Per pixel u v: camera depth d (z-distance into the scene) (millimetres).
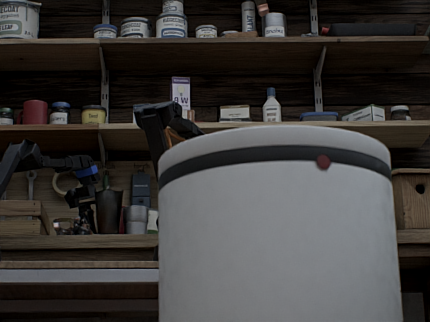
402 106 3321
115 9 3519
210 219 1271
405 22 3547
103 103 3396
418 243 2803
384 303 1271
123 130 3136
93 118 3193
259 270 1226
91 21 3502
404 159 3393
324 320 1210
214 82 3450
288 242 1233
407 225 2853
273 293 1215
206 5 3537
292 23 3529
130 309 2595
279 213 1244
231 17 3527
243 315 1215
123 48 3252
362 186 1295
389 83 3473
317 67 3423
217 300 1236
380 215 1312
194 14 3527
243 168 1269
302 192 1254
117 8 3520
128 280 2176
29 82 3424
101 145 3199
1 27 3246
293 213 1244
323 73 3477
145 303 2604
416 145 3368
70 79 3432
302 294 1214
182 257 1292
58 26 3491
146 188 3270
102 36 3282
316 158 1272
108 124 3123
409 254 2801
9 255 2757
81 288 2432
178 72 3457
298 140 1274
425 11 3563
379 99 3454
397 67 3473
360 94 3457
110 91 3425
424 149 3407
